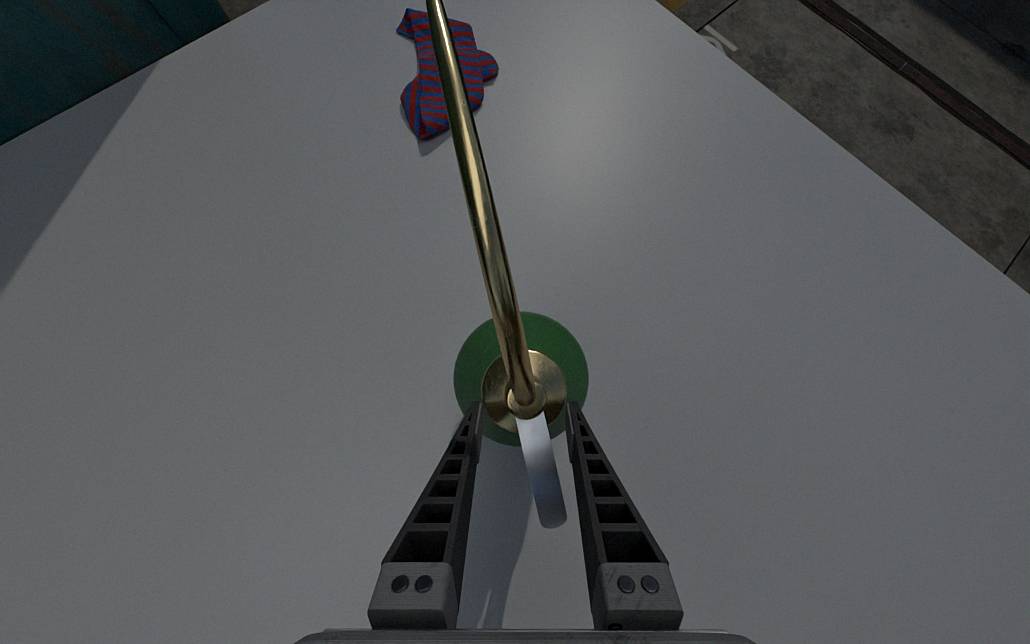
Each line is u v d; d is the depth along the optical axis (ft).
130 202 1.179
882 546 1.079
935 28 5.700
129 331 1.082
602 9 1.523
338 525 0.996
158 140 1.239
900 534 1.090
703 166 1.365
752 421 1.143
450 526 0.393
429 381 1.106
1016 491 1.146
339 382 1.087
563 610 0.983
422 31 1.394
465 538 0.445
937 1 5.855
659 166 1.352
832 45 5.460
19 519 0.949
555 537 1.025
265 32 1.378
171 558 0.951
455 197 1.263
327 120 1.303
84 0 1.266
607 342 1.173
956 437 1.176
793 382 1.183
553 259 1.231
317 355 1.102
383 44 1.402
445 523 0.397
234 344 1.093
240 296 1.129
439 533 0.392
